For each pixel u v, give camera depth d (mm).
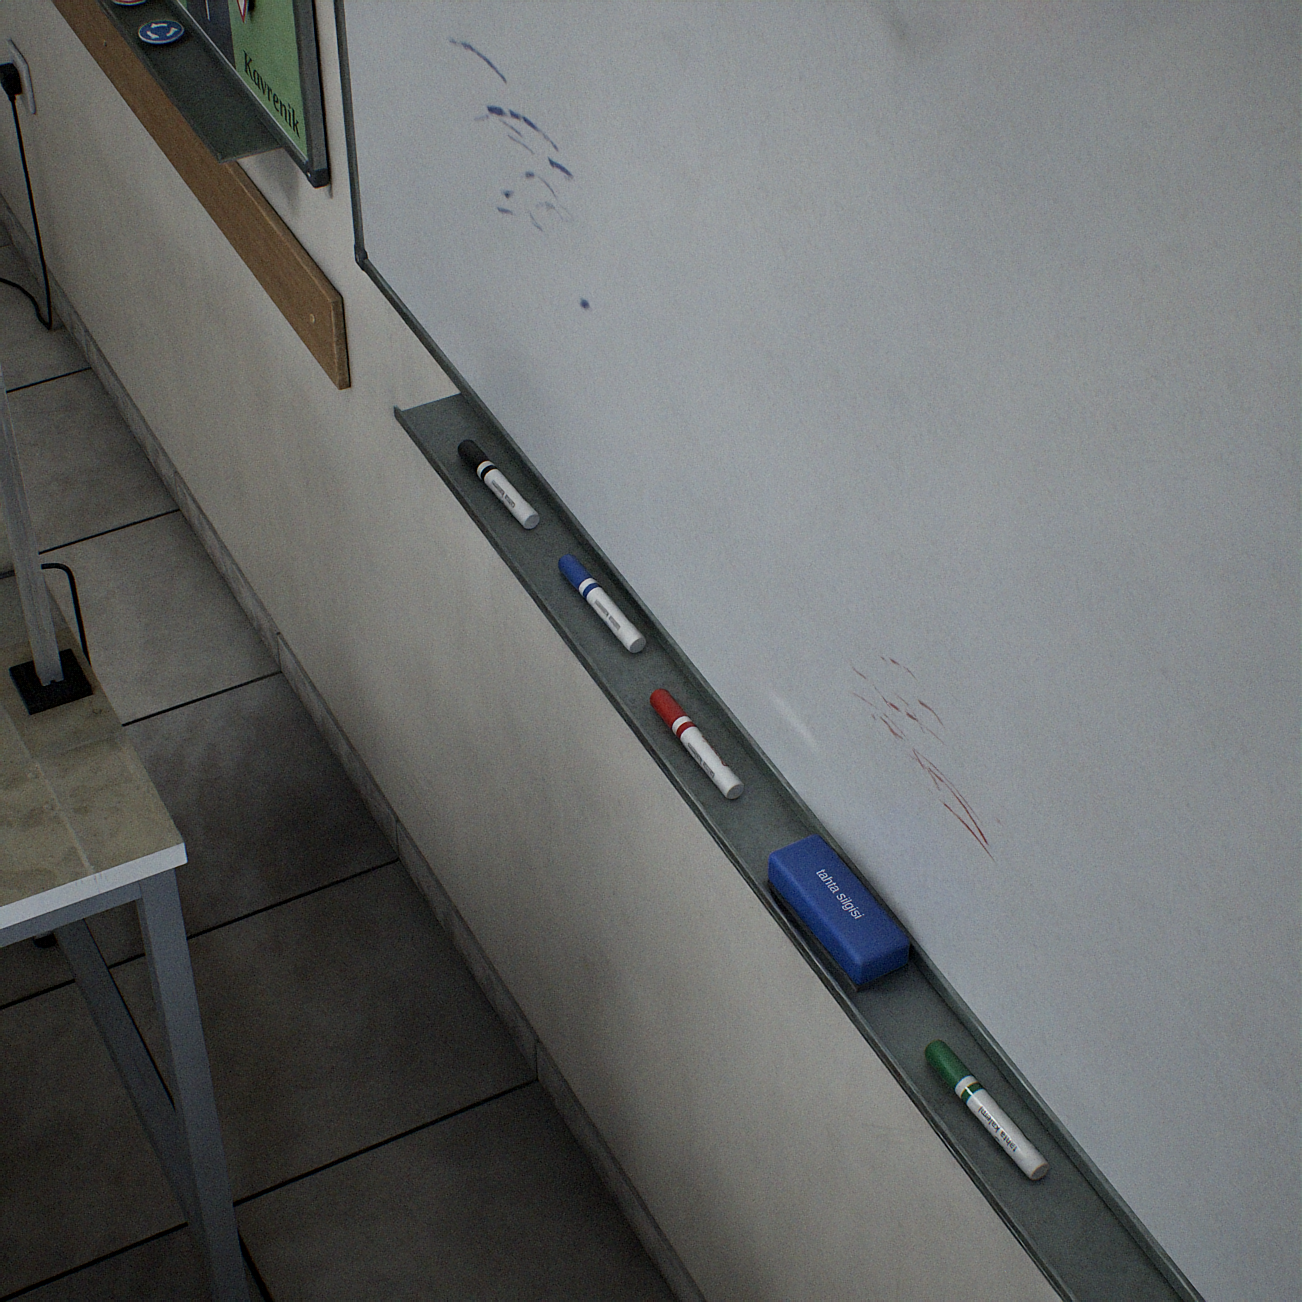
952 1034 1916
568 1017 2910
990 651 1710
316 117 2662
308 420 3100
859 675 1903
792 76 1705
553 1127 3034
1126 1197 1782
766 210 1801
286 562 3418
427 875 3245
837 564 1877
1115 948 1685
